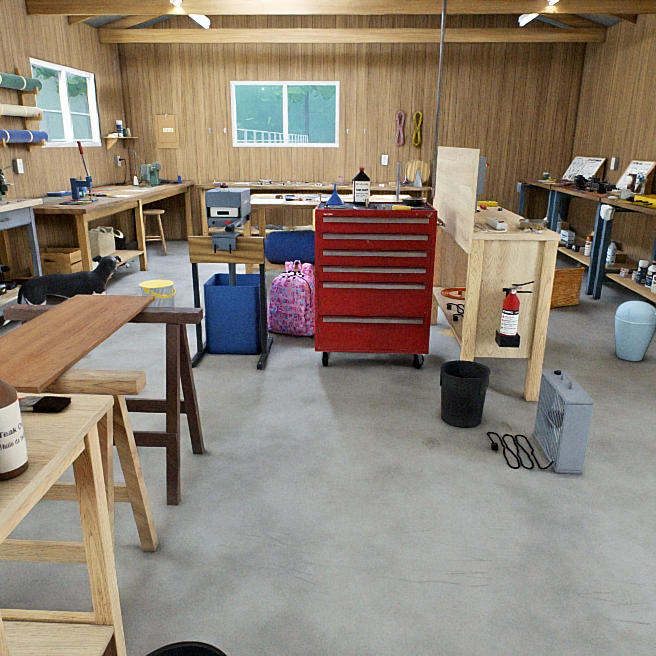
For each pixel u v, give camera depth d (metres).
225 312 3.688
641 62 5.665
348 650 1.590
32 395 1.264
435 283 4.314
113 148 7.218
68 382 1.559
